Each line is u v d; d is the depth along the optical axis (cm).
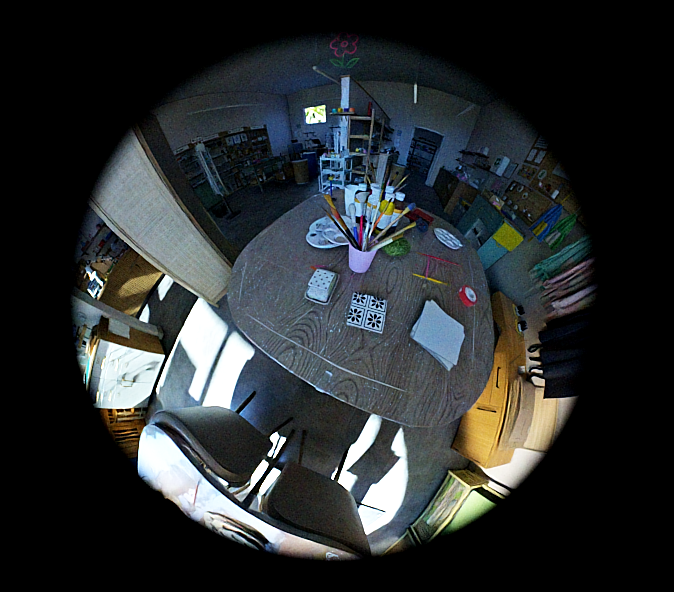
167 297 117.0
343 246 42.7
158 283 129.4
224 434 23.5
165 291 122.5
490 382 51.8
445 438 51.9
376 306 30.9
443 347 25.1
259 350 93.9
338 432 65.4
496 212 79.4
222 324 102.9
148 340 62.0
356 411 73.2
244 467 15.9
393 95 126.4
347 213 52.6
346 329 29.7
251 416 67.1
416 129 311.8
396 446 56.3
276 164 371.5
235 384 78.3
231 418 34.1
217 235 90.6
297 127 312.2
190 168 151.4
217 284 98.0
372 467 48.5
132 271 73.3
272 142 311.5
